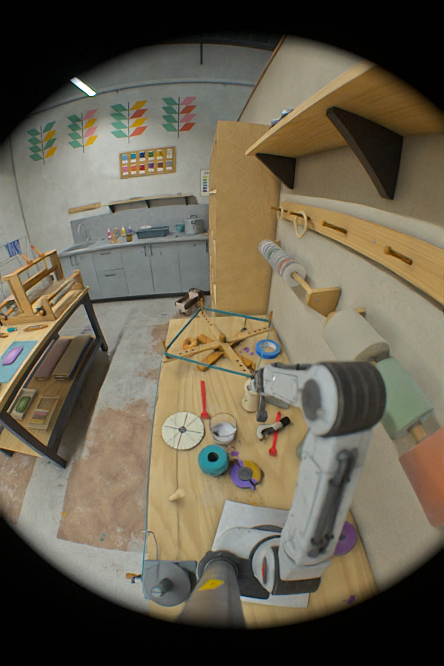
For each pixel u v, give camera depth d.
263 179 0.865
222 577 0.133
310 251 0.712
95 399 1.539
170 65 1.424
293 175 0.726
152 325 2.458
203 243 2.592
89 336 1.794
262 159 0.676
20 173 1.721
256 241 1.060
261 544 0.273
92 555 0.616
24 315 1.109
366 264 0.437
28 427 0.982
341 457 0.138
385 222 0.350
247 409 0.746
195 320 1.232
